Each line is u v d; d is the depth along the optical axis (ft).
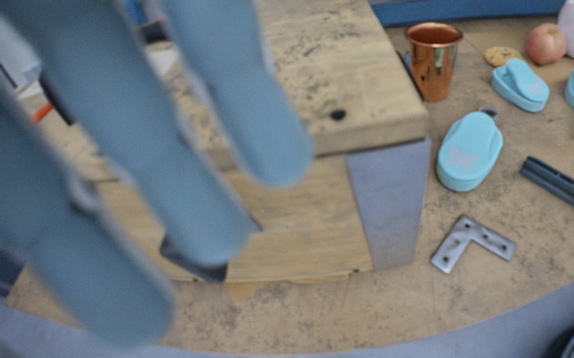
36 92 0.491
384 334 0.506
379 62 0.369
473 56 1.575
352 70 0.357
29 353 1.326
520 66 1.185
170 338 0.456
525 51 1.597
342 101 0.301
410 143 0.299
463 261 0.641
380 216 0.393
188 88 0.365
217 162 0.268
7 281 0.474
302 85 0.337
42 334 1.603
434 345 2.215
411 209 0.395
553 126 1.022
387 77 0.335
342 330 0.519
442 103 1.222
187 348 0.444
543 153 0.913
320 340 0.498
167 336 0.458
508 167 0.885
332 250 0.468
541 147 0.938
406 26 2.045
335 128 0.267
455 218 0.755
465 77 1.388
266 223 0.367
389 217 0.401
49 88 0.266
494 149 0.883
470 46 1.691
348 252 0.487
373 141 0.284
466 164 0.802
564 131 0.989
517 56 1.444
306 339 0.499
